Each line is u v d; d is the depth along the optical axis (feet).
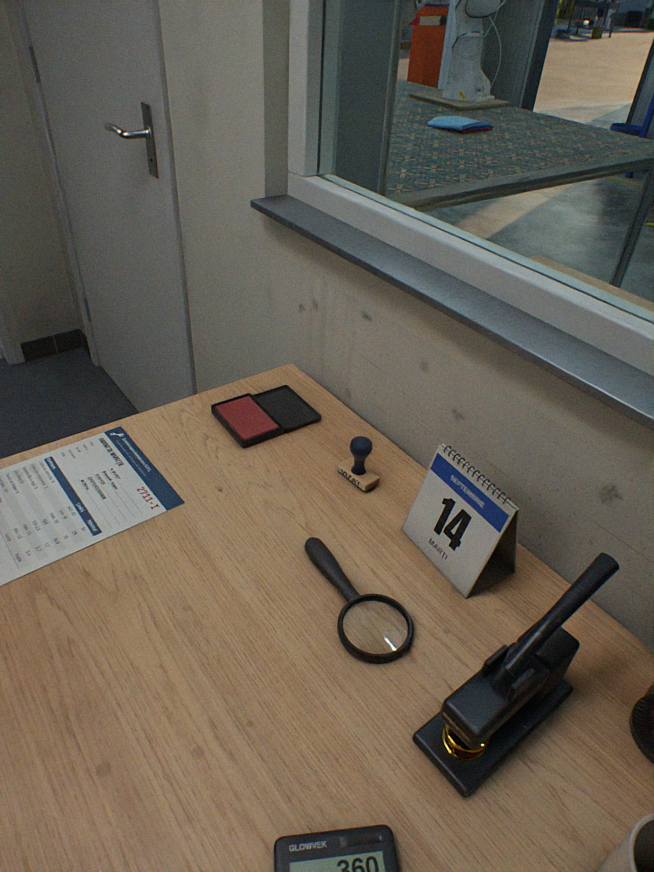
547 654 1.876
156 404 6.563
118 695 1.984
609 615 2.438
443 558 2.449
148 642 2.144
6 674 2.017
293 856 1.598
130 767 1.810
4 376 7.768
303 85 3.050
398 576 2.443
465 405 2.696
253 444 3.037
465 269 2.617
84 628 2.172
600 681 2.121
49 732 1.876
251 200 3.364
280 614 2.269
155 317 5.625
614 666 2.171
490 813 1.766
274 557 2.484
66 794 1.742
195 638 2.168
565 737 1.957
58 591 2.290
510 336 2.264
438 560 2.472
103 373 7.947
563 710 2.029
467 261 2.593
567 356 2.170
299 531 2.605
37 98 6.111
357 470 2.825
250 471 2.889
